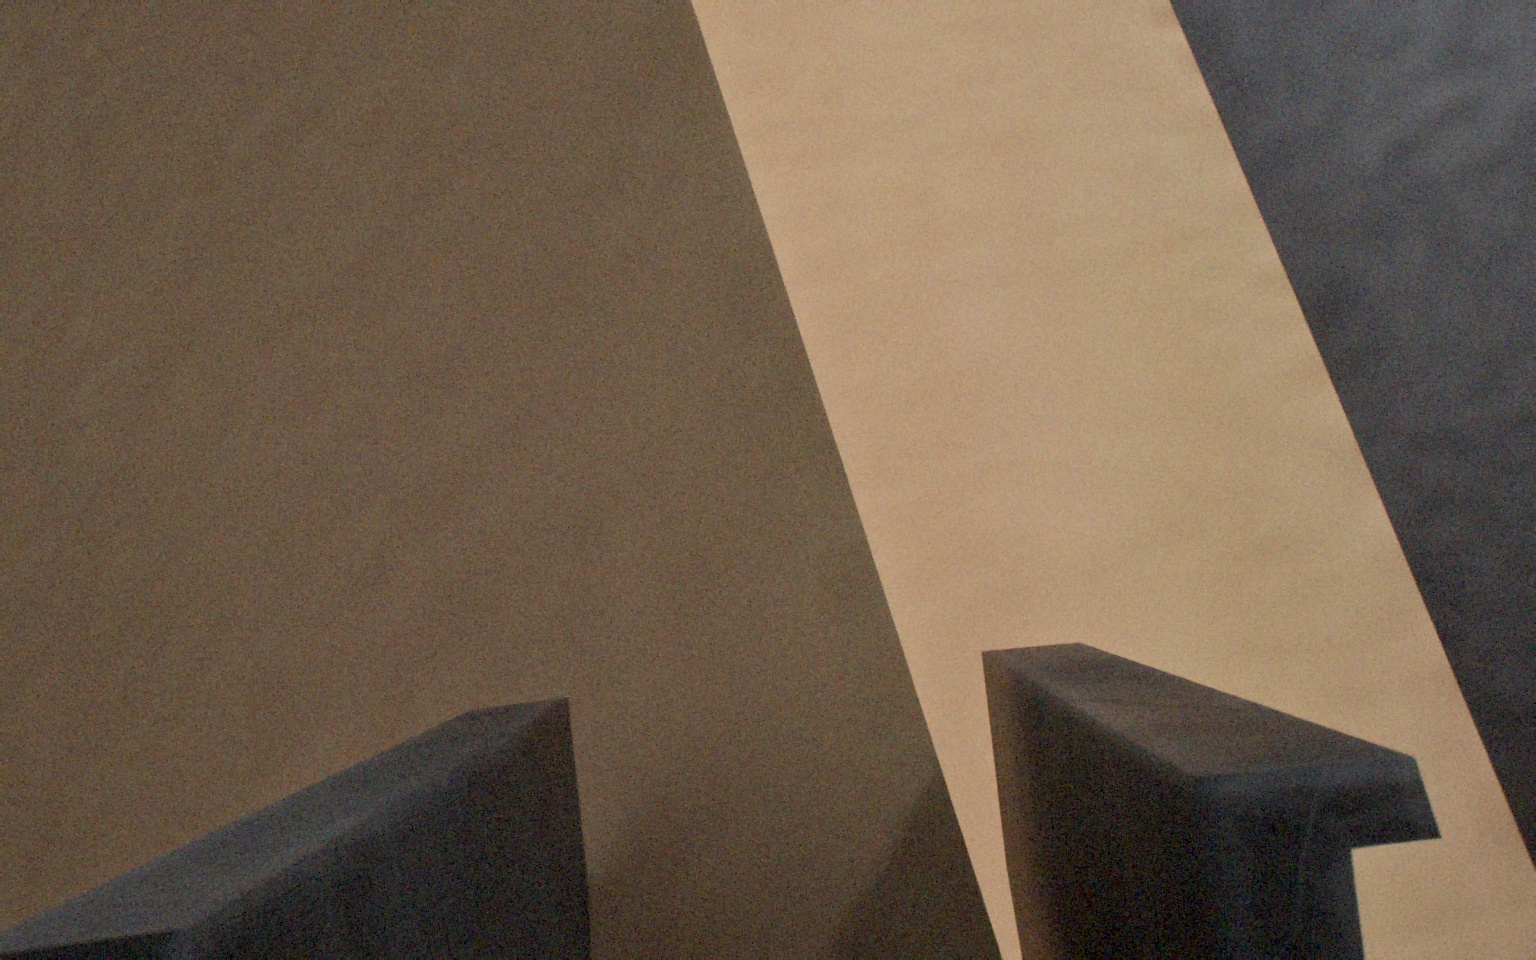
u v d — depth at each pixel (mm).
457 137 175
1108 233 221
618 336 151
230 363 184
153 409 190
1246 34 1047
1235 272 213
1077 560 191
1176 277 214
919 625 190
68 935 53
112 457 191
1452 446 1021
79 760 175
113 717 174
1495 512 1024
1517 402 996
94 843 169
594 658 139
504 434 155
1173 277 214
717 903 124
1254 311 209
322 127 190
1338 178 1018
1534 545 1021
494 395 157
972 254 222
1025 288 217
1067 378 207
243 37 207
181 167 205
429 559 155
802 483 133
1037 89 239
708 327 145
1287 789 59
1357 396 1039
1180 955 65
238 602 169
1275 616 182
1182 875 63
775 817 124
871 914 117
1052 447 201
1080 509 195
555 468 149
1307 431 196
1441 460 1027
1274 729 69
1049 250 220
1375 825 59
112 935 52
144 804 166
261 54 203
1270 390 201
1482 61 968
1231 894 59
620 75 163
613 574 141
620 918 128
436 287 168
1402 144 996
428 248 171
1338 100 1014
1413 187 996
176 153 207
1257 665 179
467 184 171
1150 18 247
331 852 67
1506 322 986
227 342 186
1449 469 1027
